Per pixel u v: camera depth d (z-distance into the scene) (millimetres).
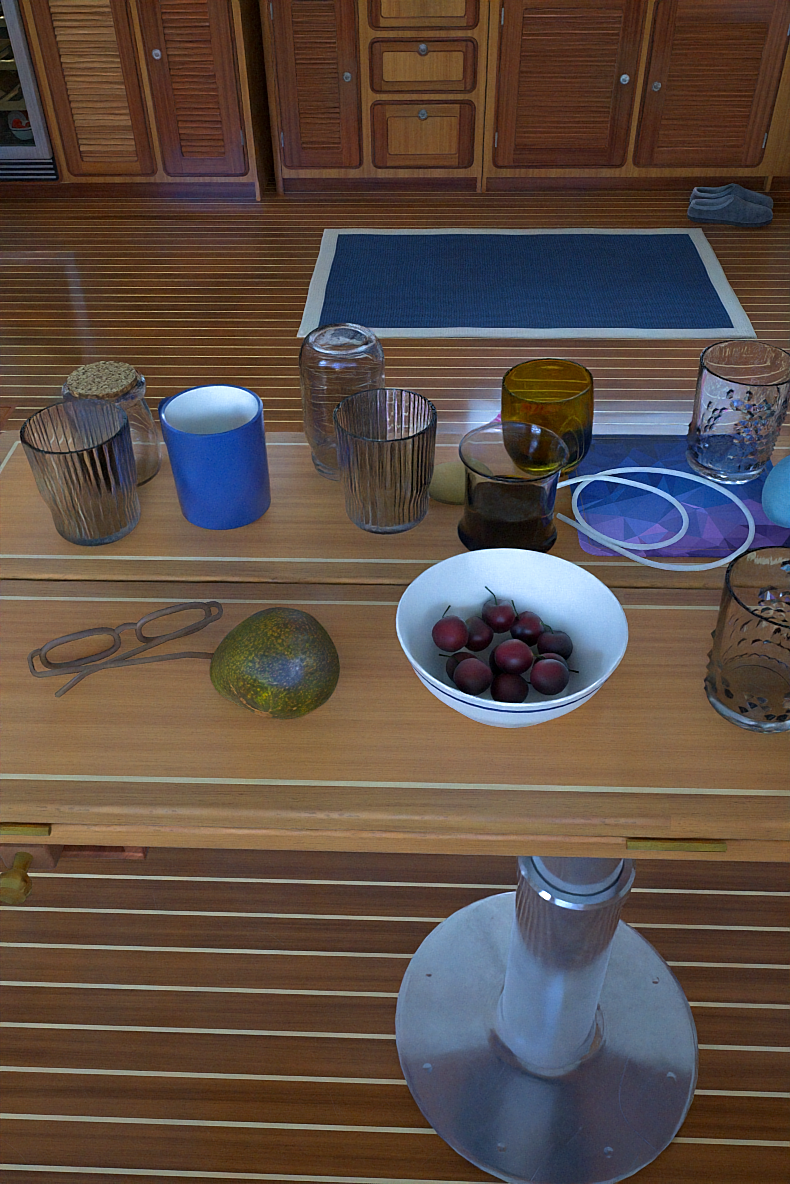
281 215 3383
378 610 736
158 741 643
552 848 611
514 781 613
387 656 699
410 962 1302
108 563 784
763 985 1273
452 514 826
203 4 3089
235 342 2668
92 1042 1231
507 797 605
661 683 675
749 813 593
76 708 666
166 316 2797
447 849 616
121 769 626
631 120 3323
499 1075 1183
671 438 906
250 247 3172
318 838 614
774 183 3494
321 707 663
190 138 3344
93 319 2790
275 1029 1240
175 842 622
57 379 2527
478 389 2454
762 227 3232
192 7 3090
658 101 3277
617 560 777
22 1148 1139
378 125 3361
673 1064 1193
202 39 3143
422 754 631
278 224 3320
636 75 3232
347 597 749
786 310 2764
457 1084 1178
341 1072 1198
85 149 3381
